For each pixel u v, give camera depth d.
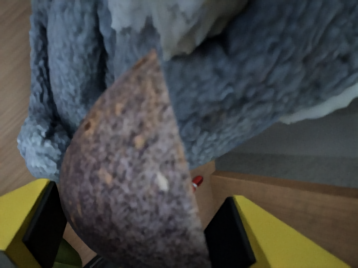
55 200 0.059
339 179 0.438
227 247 0.055
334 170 0.457
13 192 0.052
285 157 0.560
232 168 0.655
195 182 0.280
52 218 0.058
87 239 0.051
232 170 0.649
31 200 0.050
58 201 0.062
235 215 0.052
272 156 0.589
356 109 0.433
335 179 0.443
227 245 0.055
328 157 0.485
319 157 0.499
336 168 0.457
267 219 0.050
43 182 0.056
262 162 0.597
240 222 0.051
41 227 0.051
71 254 0.210
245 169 0.619
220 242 0.059
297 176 0.502
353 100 0.427
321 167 0.480
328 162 0.477
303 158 0.524
